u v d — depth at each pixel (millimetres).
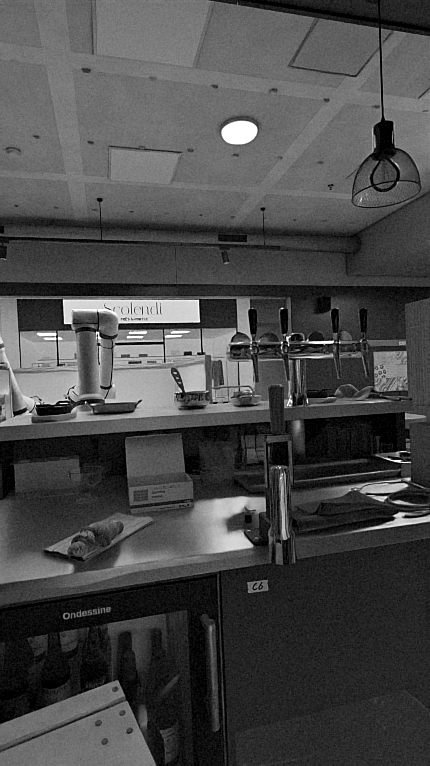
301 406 1513
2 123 3209
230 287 6044
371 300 6596
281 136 3546
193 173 4134
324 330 6405
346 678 958
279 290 6224
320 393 1645
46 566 825
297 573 927
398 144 3753
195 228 5694
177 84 2859
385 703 983
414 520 988
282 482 801
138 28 2366
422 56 2694
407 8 1496
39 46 2485
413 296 6779
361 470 1409
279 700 919
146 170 4002
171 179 4215
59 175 4060
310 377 6356
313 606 937
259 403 1684
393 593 986
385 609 981
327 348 1491
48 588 780
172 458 1268
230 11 2299
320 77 2849
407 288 6751
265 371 7460
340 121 3366
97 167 3938
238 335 1515
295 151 3797
